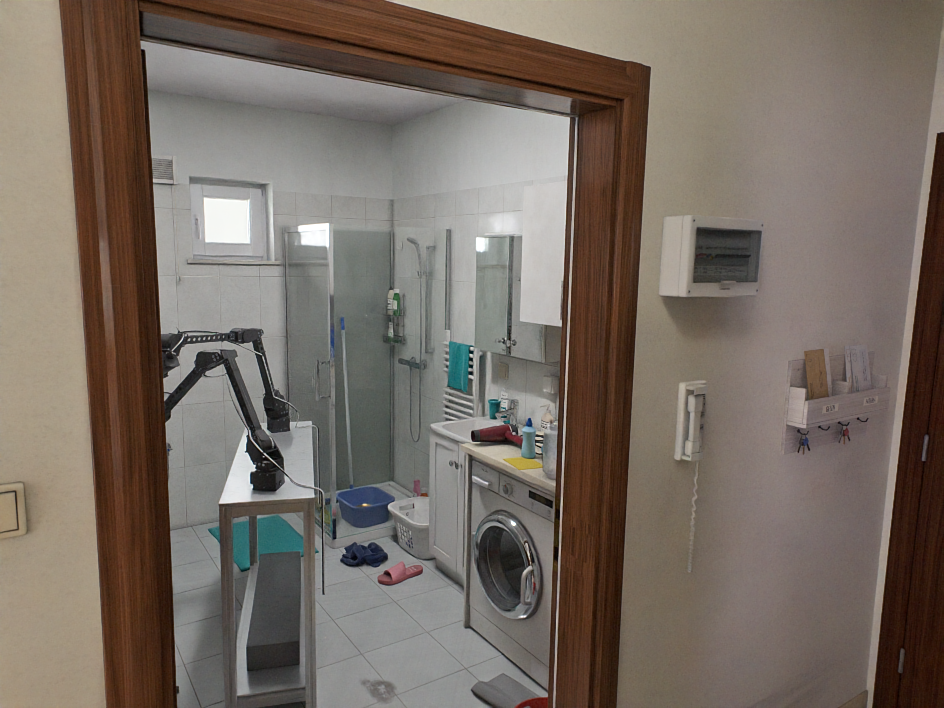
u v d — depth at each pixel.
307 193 4.475
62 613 1.068
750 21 1.786
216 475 4.389
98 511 1.068
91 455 1.060
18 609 1.034
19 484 1.005
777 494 2.162
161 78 3.641
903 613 2.542
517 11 1.385
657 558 1.870
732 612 2.107
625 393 1.697
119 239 1.029
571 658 1.831
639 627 1.865
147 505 1.102
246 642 2.794
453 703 2.665
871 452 2.467
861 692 2.670
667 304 1.756
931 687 2.478
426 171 4.397
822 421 2.113
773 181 1.934
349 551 3.946
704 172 1.767
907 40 2.223
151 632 1.132
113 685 1.116
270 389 3.190
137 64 1.025
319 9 1.150
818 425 2.101
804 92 1.958
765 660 2.250
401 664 2.911
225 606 2.383
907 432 2.489
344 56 1.219
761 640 2.221
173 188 4.028
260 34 1.116
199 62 3.319
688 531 1.931
